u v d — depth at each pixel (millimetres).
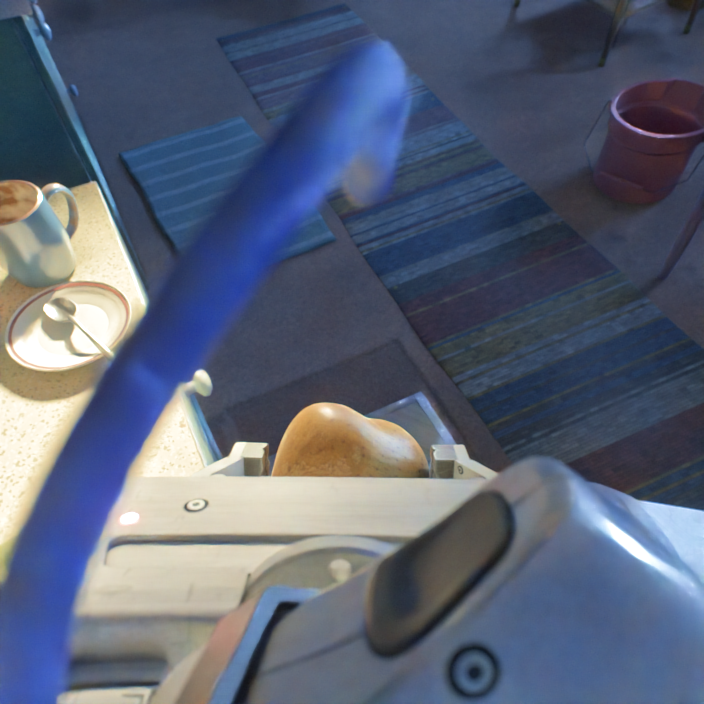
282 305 1899
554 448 1567
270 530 196
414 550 113
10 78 1288
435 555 109
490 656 93
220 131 2425
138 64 2739
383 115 53
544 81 2538
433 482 223
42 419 624
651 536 105
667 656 98
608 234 2015
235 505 210
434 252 2001
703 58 2552
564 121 2379
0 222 719
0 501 574
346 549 165
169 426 612
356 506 208
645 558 97
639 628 96
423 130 2389
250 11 2979
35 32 1489
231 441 1621
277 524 199
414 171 2249
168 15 2976
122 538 196
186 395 772
